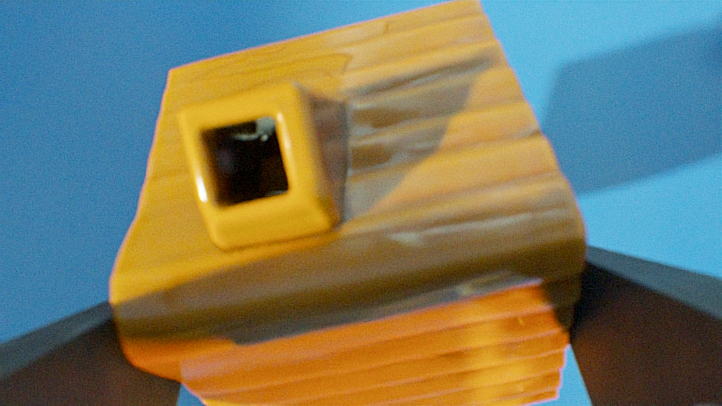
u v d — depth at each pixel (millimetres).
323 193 84
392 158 101
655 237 374
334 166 92
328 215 85
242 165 102
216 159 88
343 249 86
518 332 104
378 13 471
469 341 105
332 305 84
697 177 391
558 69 437
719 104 416
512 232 84
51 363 73
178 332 86
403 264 83
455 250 83
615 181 393
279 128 83
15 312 374
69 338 79
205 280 87
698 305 66
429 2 474
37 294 379
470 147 99
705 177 391
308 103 83
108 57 465
